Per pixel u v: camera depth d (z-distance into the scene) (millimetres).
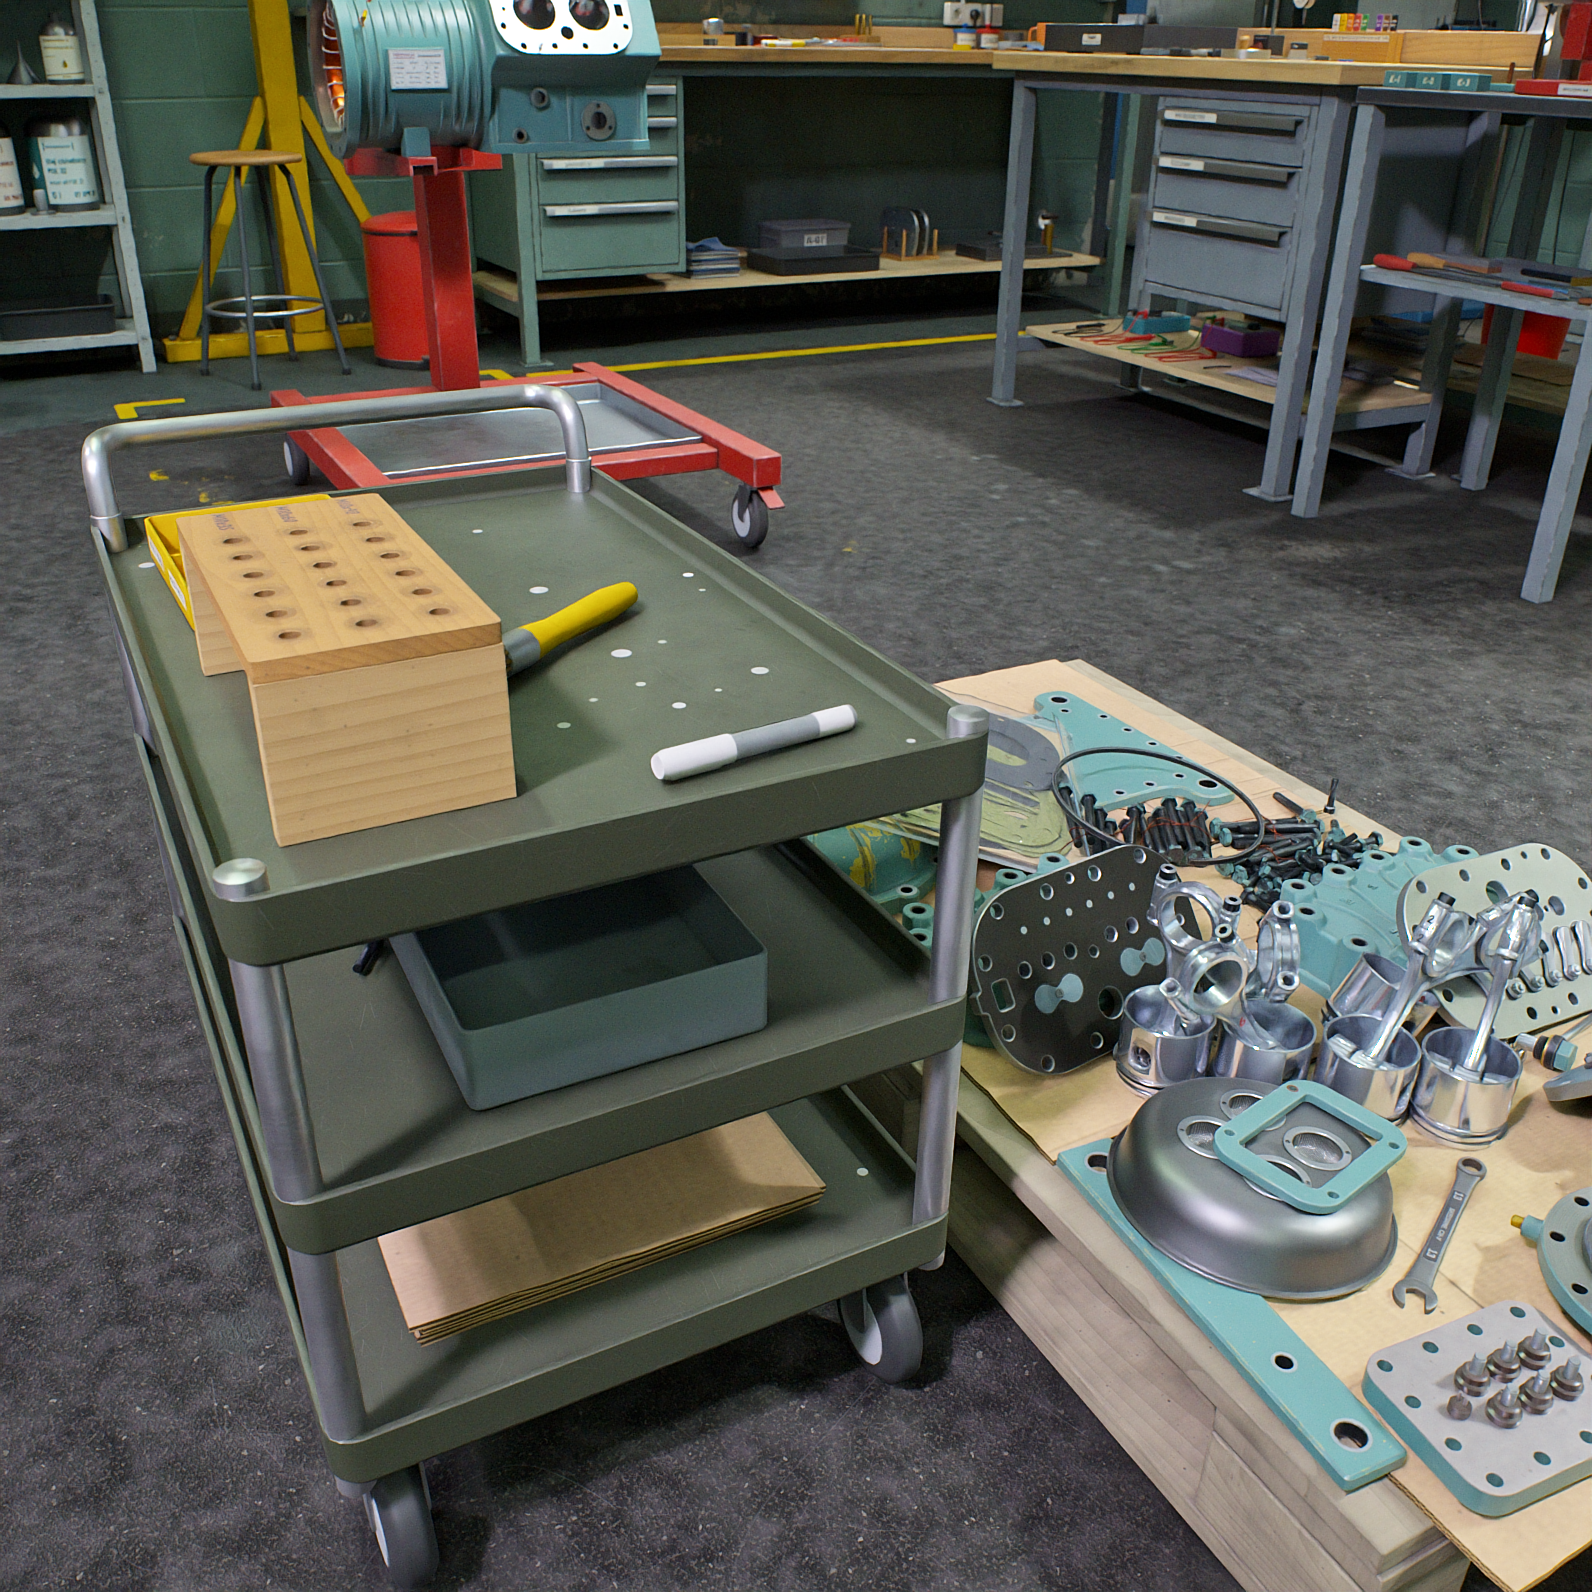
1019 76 3786
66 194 4188
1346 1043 1179
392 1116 877
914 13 5382
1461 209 3250
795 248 5189
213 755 878
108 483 1204
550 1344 964
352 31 2402
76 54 4040
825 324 5275
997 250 5351
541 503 1356
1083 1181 1092
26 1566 974
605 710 943
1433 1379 910
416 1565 924
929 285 5890
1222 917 1117
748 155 5318
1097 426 3932
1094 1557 995
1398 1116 1155
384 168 2702
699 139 5209
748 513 2900
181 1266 1219
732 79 5174
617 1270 1016
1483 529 3150
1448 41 3264
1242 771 1738
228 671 991
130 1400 1097
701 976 913
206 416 1274
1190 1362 974
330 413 1316
